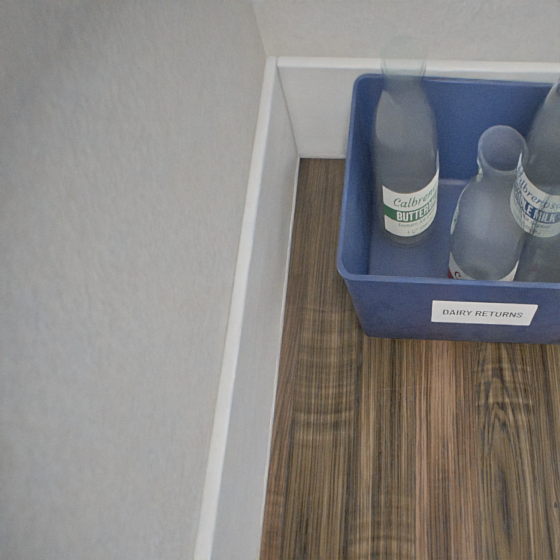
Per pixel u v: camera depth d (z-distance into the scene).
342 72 0.656
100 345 0.305
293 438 0.615
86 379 0.292
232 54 0.530
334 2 0.599
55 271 0.266
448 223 0.734
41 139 0.256
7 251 0.235
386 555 0.571
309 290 0.689
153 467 0.367
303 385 0.640
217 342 0.488
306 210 0.737
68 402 0.276
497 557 0.575
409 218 0.657
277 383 0.639
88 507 0.293
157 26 0.374
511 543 0.581
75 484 0.282
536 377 0.657
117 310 0.322
